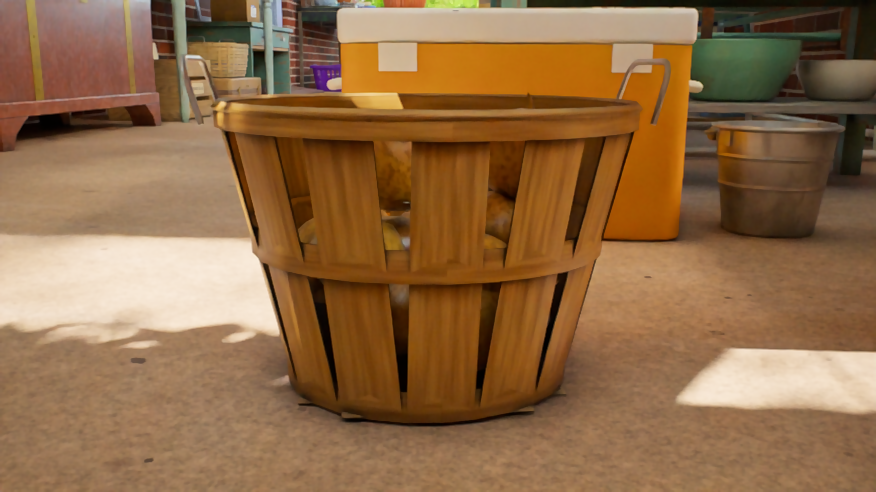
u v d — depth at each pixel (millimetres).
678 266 944
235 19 4580
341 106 693
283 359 635
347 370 515
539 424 522
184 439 498
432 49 1045
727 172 1126
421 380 505
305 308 514
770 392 577
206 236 1092
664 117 1043
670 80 1032
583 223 505
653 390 579
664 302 798
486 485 446
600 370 617
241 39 4594
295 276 508
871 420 533
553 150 462
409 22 1040
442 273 471
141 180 1618
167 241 1059
